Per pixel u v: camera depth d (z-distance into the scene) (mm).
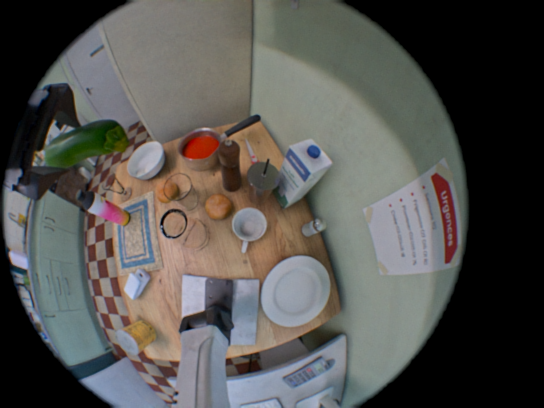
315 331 503
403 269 112
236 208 412
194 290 331
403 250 118
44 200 497
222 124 664
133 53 186
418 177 77
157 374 613
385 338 93
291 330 289
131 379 395
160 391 472
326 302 293
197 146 447
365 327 181
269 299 312
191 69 349
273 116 443
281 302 318
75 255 848
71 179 951
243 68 395
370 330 158
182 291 329
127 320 844
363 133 159
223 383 82
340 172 254
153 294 331
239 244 379
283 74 275
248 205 414
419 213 84
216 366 105
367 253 213
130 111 1482
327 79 166
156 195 397
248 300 320
